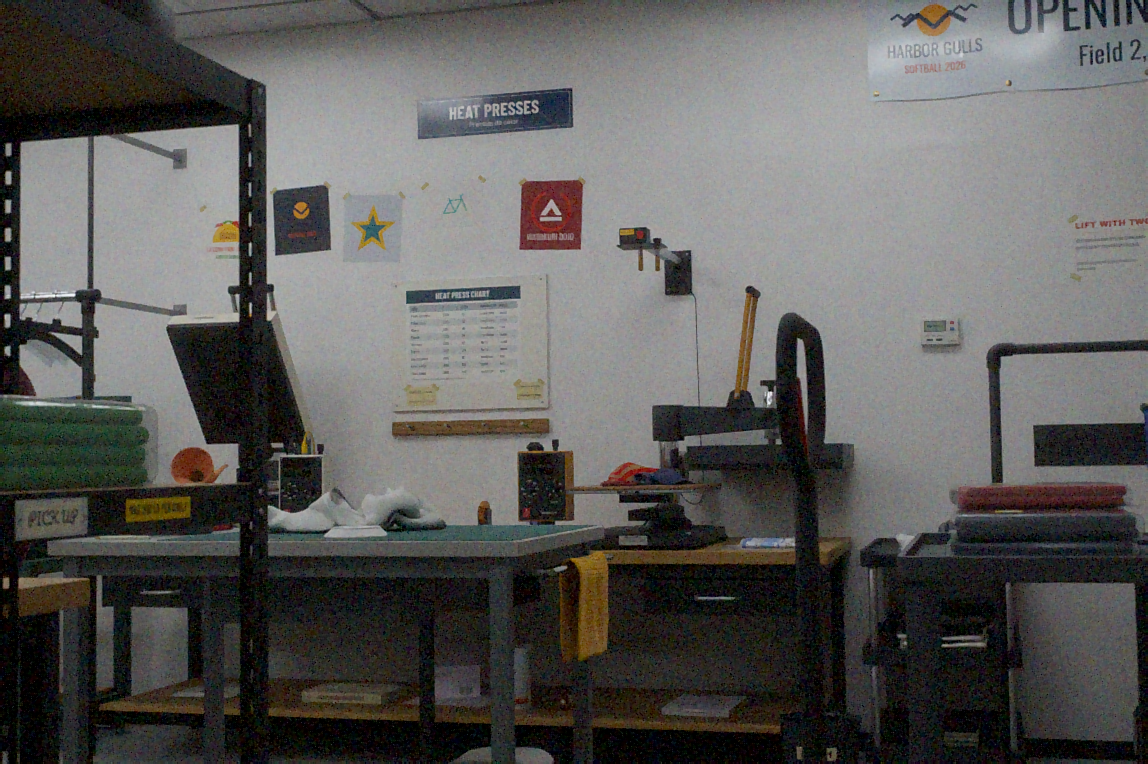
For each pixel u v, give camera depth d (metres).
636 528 5.023
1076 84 5.078
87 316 3.697
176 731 5.753
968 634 4.420
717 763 4.996
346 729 5.688
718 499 5.351
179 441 5.944
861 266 5.254
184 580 5.051
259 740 1.812
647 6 5.510
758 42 5.391
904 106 5.240
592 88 5.552
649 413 5.434
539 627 5.507
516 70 5.636
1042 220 5.097
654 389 5.433
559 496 4.839
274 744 5.455
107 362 6.049
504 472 5.572
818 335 2.042
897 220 5.228
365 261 5.763
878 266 5.238
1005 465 5.091
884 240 5.237
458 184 5.675
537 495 4.860
